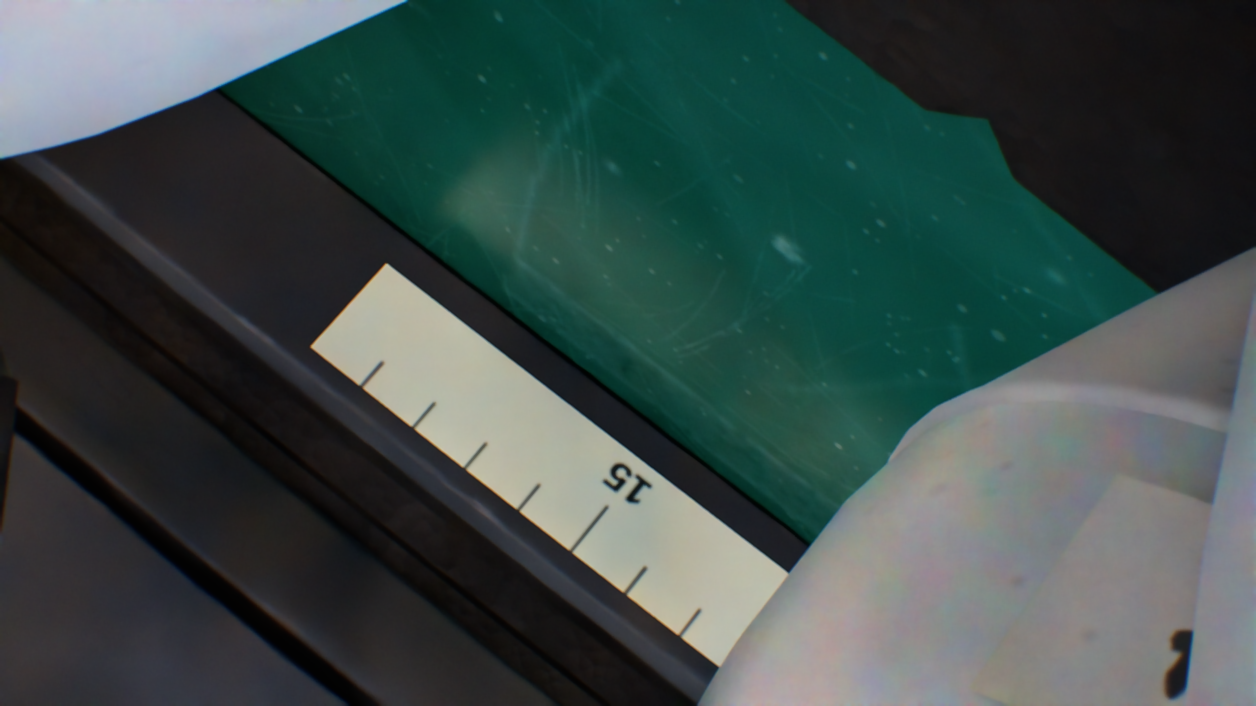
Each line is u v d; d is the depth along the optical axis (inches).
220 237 13.35
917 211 9.82
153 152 13.51
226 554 12.58
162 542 12.87
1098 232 6.90
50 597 12.50
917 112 9.27
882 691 3.97
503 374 13.25
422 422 13.05
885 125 9.49
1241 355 4.28
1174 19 5.95
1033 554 4.01
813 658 4.18
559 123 11.32
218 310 13.29
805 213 10.45
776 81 9.78
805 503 12.80
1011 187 9.23
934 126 9.27
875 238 10.21
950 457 4.41
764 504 13.17
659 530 13.00
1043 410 4.36
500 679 12.53
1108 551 3.92
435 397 13.13
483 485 12.97
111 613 12.52
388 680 12.43
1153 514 3.94
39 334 12.93
